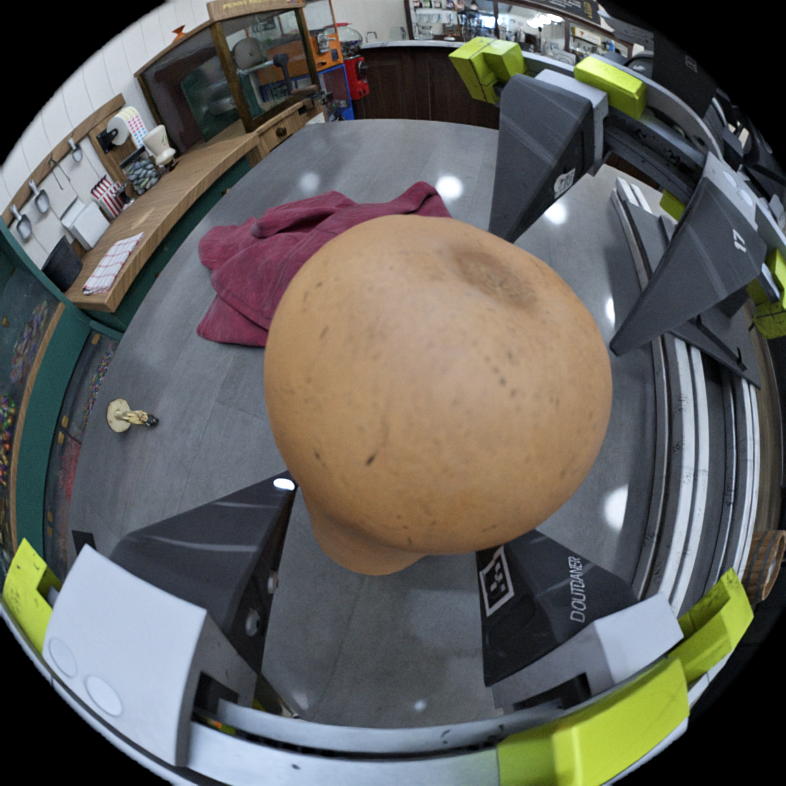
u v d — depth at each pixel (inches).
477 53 2.19
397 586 7.01
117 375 10.51
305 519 7.86
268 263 9.46
